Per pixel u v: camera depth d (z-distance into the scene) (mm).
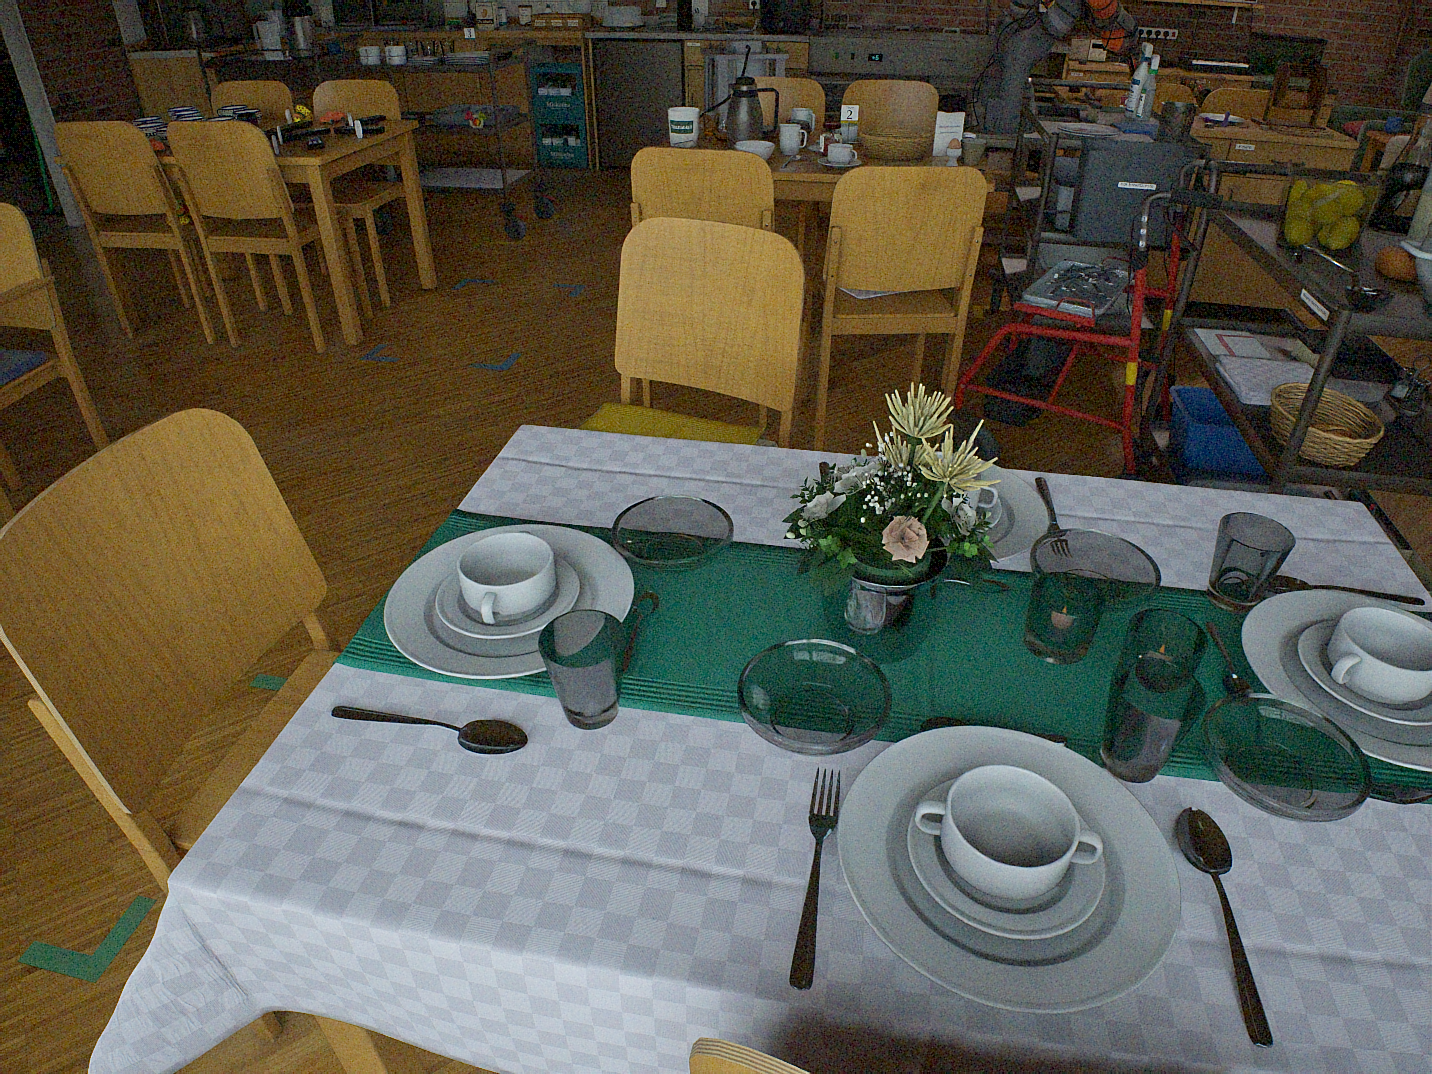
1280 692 852
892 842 727
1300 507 1170
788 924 676
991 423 3009
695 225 1821
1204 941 660
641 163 2522
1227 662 907
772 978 637
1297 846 730
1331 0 5412
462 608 959
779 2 5533
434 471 2715
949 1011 616
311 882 692
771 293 1789
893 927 651
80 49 4952
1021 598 1010
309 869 702
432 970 679
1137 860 701
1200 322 2253
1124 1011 616
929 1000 624
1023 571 1053
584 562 1037
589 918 674
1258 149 3463
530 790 781
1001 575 1046
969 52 5404
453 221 5119
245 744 1189
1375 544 1099
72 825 1609
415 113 4952
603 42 5753
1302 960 644
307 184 4058
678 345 1942
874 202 2345
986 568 847
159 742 1042
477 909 678
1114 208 2637
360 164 3438
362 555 2346
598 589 996
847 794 749
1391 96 5646
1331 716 843
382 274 3834
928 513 796
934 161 3049
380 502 2566
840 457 1278
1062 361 2688
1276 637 930
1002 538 1092
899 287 2515
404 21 6075
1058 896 674
